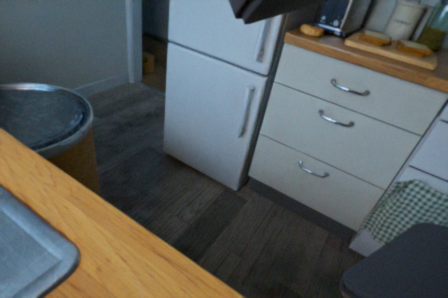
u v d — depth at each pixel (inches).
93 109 84.37
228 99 53.86
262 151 56.98
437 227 2.83
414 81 37.90
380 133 43.79
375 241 51.34
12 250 9.87
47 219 11.17
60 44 75.91
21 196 11.85
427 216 41.90
